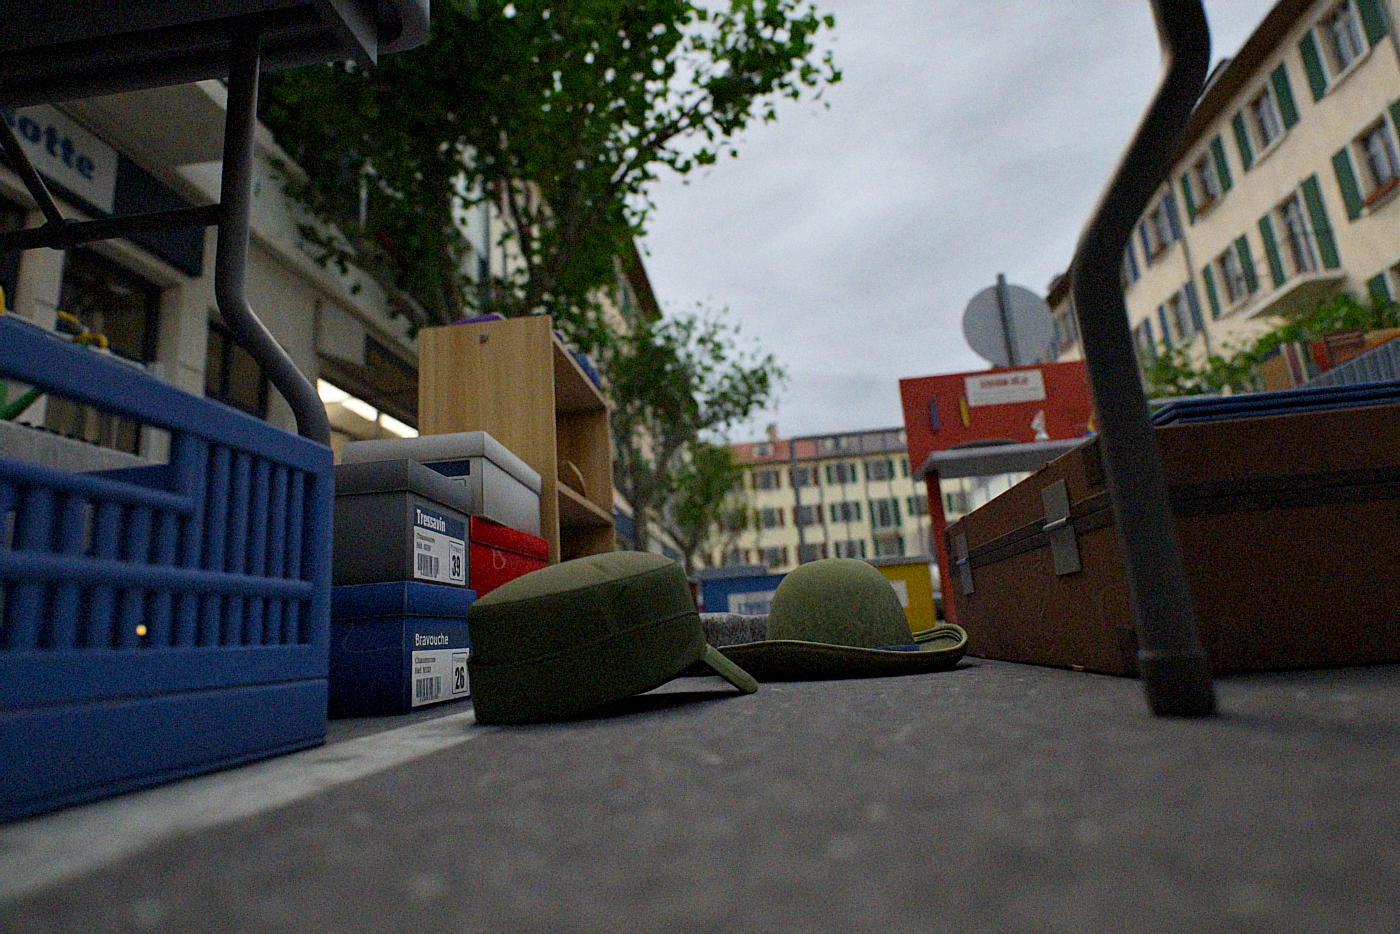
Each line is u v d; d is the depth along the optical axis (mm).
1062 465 679
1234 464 587
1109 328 417
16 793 319
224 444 465
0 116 702
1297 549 569
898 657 816
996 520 895
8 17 809
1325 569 564
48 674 339
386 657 786
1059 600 718
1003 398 3344
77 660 353
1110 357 414
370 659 788
